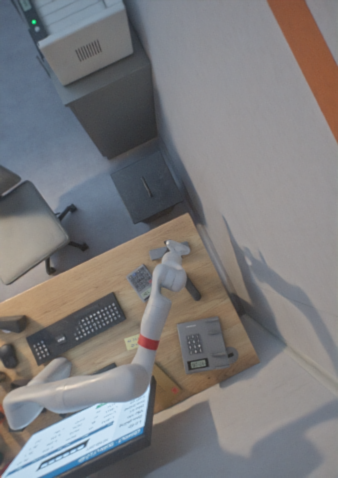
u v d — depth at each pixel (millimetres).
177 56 811
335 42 311
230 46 519
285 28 370
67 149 1857
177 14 678
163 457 835
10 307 1096
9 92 1866
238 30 473
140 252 1101
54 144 1858
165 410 1082
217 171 950
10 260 1381
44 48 917
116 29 976
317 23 322
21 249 1382
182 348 1046
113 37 1002
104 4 948
